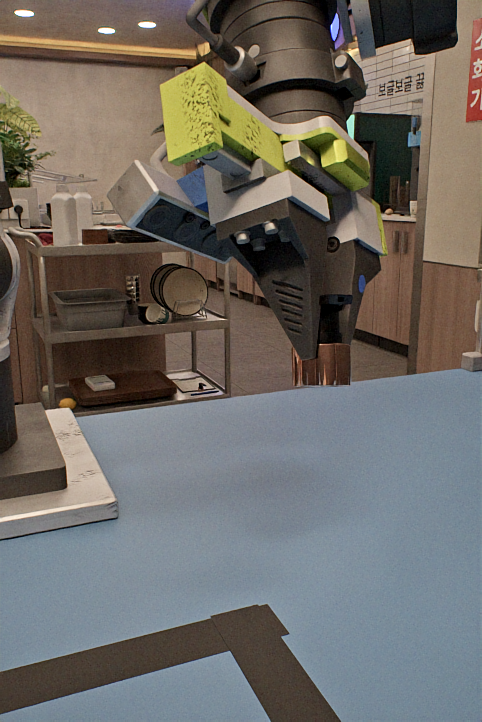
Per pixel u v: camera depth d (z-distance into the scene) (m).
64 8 6.377
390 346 4.532
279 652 0.287
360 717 0.252
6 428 0.437
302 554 0.366
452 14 0.311
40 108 8.033
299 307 0.292
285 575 0.346
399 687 0.267
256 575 0.346
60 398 2.926
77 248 2.534
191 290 2.967
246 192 0.278
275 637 0.297
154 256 3.325
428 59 1.813
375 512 0.413
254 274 0.296
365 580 0.341
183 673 0.276
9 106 3.310
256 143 0.273
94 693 0.265
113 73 8.267
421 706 0.257
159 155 0.393
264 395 0.652
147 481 0.459
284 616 0.312
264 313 5.971
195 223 0.348
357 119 4.652
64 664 0.281
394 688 0.267
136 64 8.326
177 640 0.296
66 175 3.641
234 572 0.349
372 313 4.586
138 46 8.051
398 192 4.916
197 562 0.358
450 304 1.832
